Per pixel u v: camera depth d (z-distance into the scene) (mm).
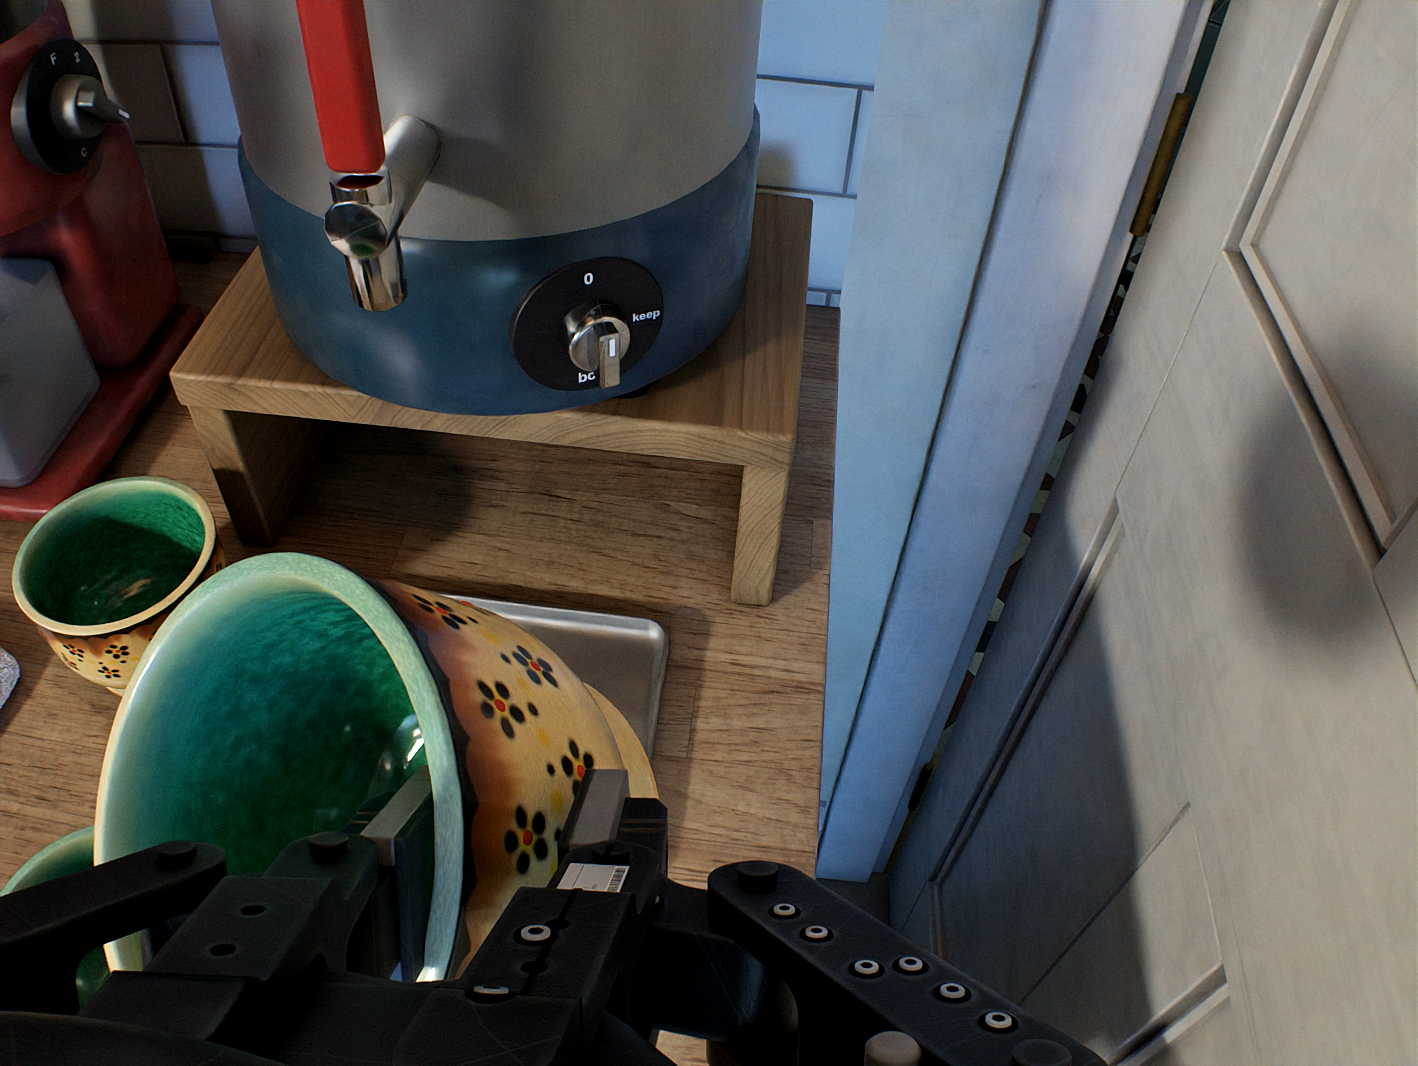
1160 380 659
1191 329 616
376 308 355
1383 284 439
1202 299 602
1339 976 404
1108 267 723
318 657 222
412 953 143
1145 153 658
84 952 110
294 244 424
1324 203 492
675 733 527
